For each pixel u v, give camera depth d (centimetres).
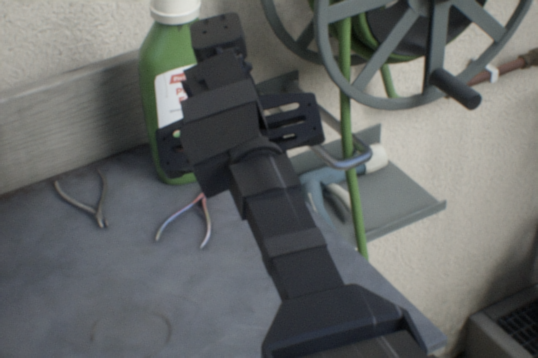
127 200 136.0
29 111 133.2
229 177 84.2
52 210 134.8
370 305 74.4
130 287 123.7
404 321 74.2
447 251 208.1
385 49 142.5
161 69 127.3
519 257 222.1
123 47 146.1
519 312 224.3
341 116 147.4
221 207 134.6
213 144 85.0
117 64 136.5
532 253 223.9
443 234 204.7
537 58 183.5
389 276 202.6
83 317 120.2
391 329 74.8
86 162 141.7
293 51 151.8
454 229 205.7
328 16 134.5
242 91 87.6
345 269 125.3
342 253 127.4
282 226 79.7
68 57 142.4
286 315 73.6
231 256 127.5
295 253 78.0
